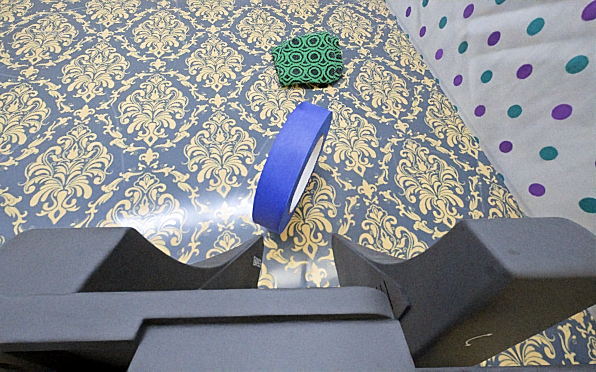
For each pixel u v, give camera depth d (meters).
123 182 0.255
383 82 0.364
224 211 0.249
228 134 0.296
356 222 0.255
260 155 0.285
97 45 0.352
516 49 0.259
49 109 0.292
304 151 0.148
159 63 0.345
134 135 0.284
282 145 0.149
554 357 0.211
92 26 0.371
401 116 0.333
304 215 0.254
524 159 0.267
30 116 0.285
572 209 0.232
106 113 0.296
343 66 0.374
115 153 0.271
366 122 0.323
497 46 0.278
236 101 0.322
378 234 0.251
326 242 0.242
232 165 0.276
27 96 0.298
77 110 0.294
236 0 0.438
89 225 0.232
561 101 0.228
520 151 0.270
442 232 0.257
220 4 0.428
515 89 0.266
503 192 0.288
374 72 0.373
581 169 0.221
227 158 0.279
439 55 0.362
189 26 0.391
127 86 0.319
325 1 0.461
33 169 0.254
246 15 0.418
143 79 0.327
